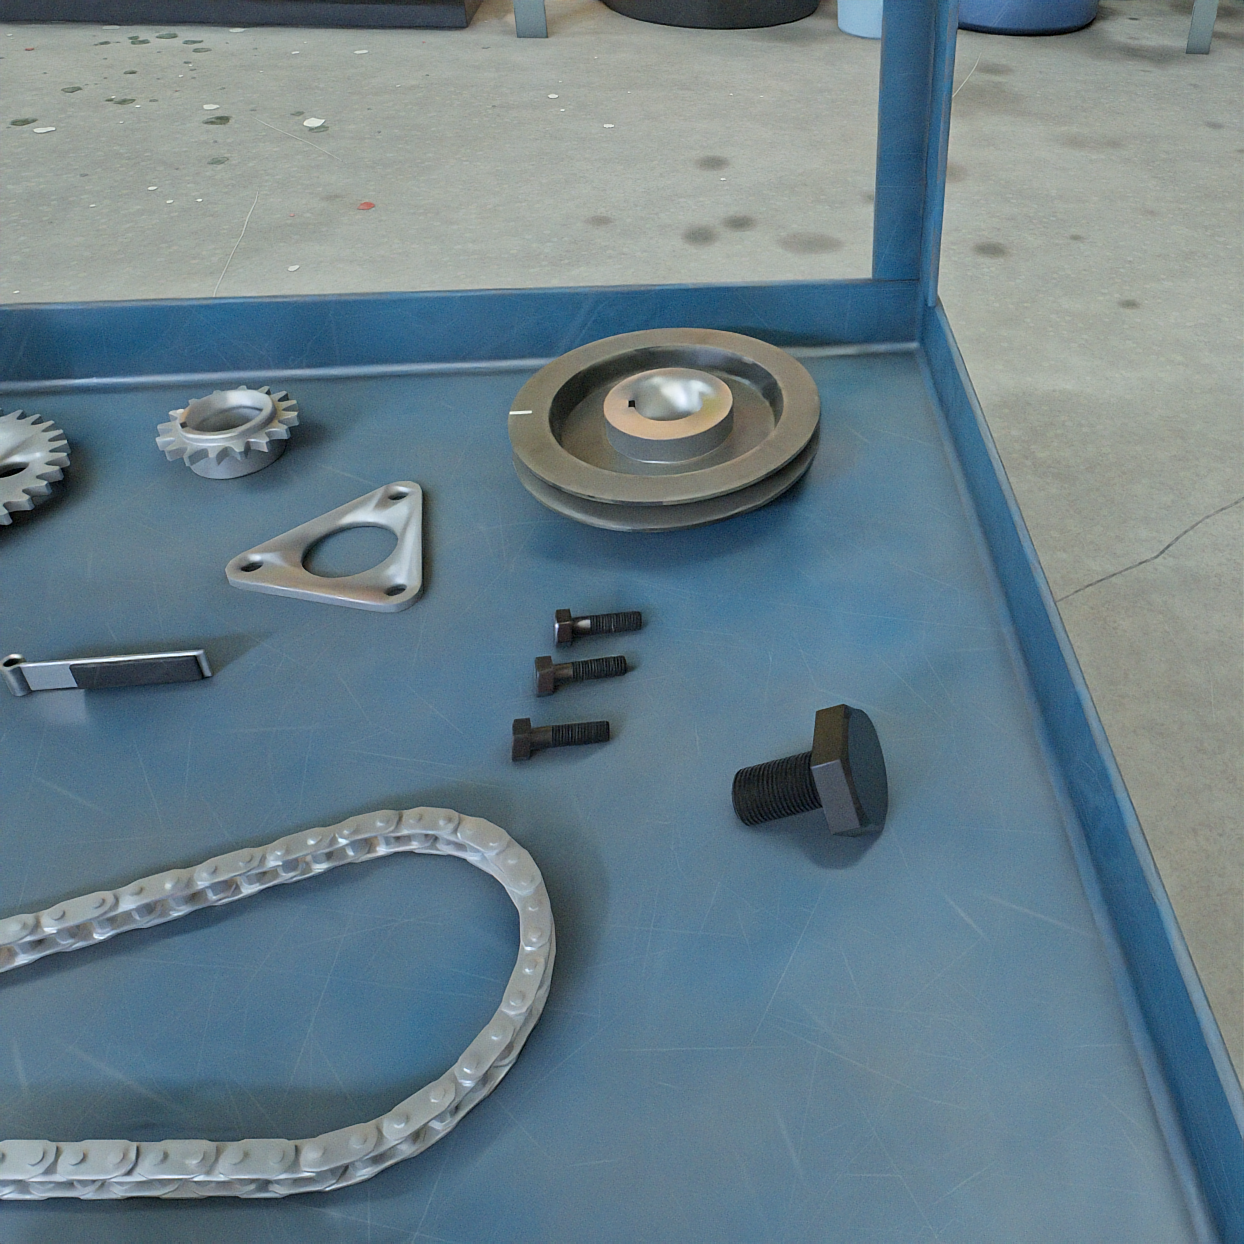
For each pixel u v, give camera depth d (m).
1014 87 1.344
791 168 1.067
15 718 0.317
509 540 0.403
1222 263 0.985
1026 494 0.679
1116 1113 0.260
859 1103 0.257
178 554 0.379
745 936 0.288
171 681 0.333
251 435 0.412
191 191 0.904
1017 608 0.385
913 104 0.478
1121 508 0.677
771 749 0.338
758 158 1.080
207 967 0.265
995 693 0.366
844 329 0.531
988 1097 0.261
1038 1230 0.238
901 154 0.488
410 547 0.389
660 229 0.930
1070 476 0.699
